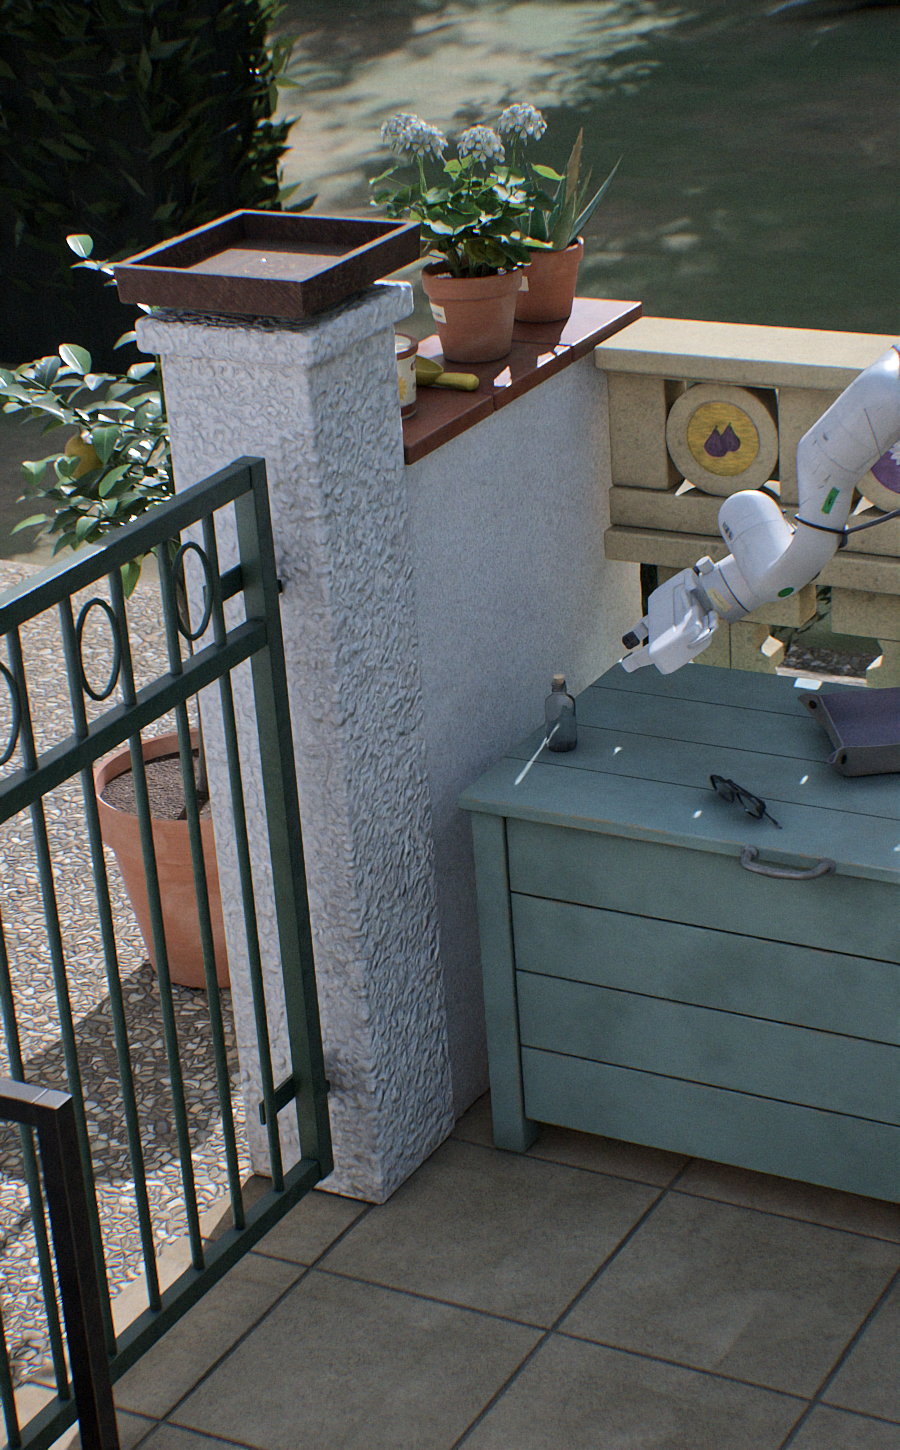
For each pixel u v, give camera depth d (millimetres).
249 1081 3741
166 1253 3650
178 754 4399
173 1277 3600
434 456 3570
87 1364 2561
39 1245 3131
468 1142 3849
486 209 3705
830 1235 3589
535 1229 3644
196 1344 3467
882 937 3406
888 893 3378
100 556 3023
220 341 3272
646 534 3941
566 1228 3641
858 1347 3376
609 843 3545
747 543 3449
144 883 4215
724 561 3552
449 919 3793
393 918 3626
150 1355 3453
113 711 3116
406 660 3557
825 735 3698
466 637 3717
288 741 3413
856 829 3440
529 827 3595
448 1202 3714
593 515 4005
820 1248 3564
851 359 3718
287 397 3280
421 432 3524
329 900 3551
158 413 4042
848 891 3403
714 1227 3621
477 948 3880
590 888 3587
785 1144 3597
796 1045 3529
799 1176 3607
